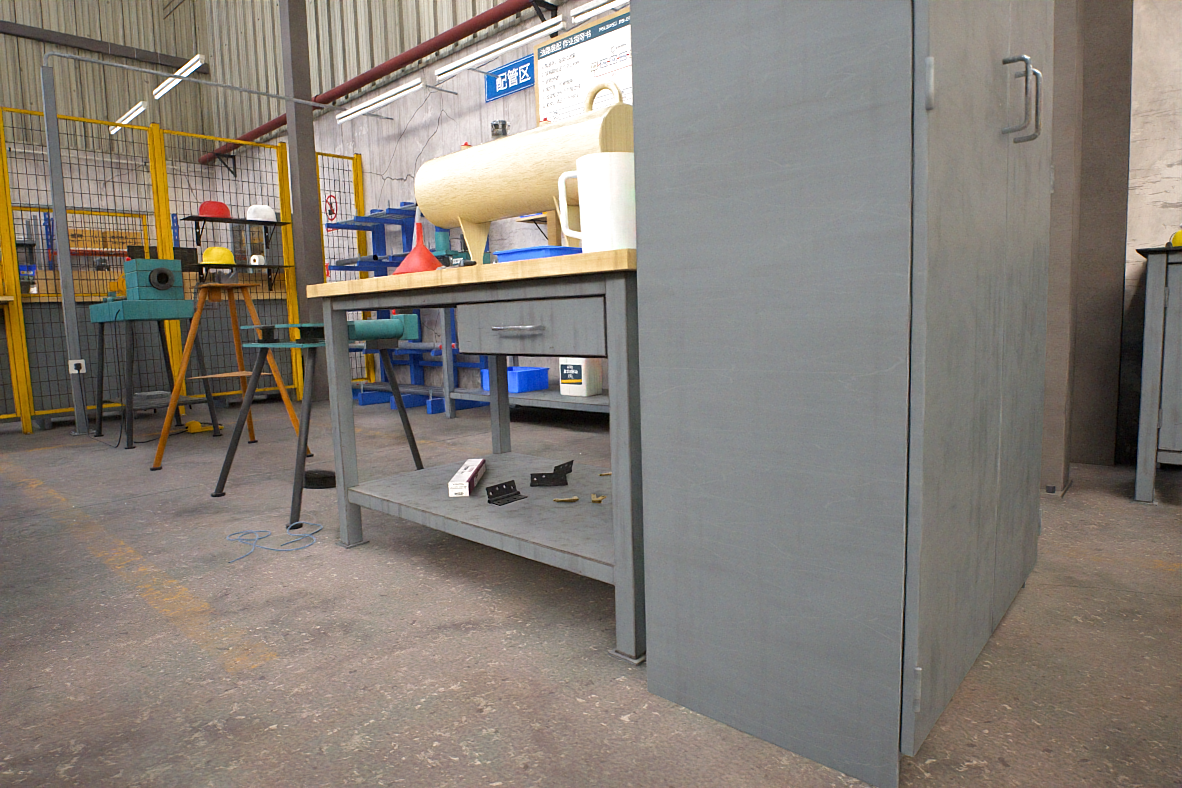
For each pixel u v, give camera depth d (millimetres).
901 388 869
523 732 1105
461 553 1967
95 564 1953
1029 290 1333
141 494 2777
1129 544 1830
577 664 1318
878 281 874
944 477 939
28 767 1034
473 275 1476
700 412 1077
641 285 1128
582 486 1965
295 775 1011
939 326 885
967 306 985
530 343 1428
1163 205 2570
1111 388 2664
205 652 1405
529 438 3782
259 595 1700
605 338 1292
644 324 1132
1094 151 2619
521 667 1314
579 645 1395
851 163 881
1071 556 1764
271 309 5848
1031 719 1080
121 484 2968
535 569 1824
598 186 1305
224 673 1318
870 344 889
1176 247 2039
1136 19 2558
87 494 2802
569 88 2127
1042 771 957
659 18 1050
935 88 831
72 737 1113
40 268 7005
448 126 5398
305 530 2229
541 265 1335
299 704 1204
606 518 1650
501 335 1487
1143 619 1397
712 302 1042
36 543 2161
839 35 872
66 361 4784
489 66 5012
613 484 1309
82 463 3469
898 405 873
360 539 2076
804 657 999
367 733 1113
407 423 2951
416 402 5321
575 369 4115
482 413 4828
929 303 848
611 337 1274
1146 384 2148
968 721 1085
